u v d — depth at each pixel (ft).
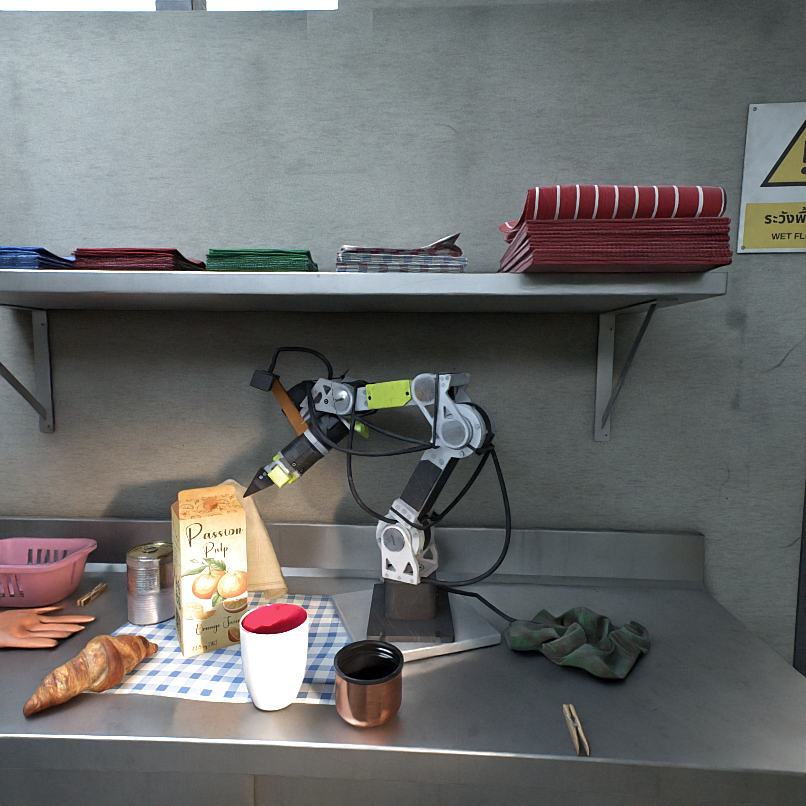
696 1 3.145
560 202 2.184
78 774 2.148
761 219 3.226
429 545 2.845
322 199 3.358
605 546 3.403
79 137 3.400
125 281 2.474
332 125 3.313
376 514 2.728
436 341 3.406
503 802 2.142
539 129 3.253
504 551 2.658
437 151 3.295
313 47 3.276
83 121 3.389
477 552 3.450
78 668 2.261
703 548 3.372
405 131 3.294
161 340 3.497
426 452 2.662
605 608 3.091
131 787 2.142
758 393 3.335
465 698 2.274
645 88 3.202
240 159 3.361
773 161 3.192
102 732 2.073
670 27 3.164
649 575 3.406
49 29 3.348
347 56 3.270
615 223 2.154
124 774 2.138
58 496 3.636
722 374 3.335
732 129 3.199
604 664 2.393
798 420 3.338
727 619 2.993
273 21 3.274
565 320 3.352
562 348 3.369
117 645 2.377
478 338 3.390
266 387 2.780
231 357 3.484
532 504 3.474
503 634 2.789
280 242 3.397
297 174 3.352
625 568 3.409
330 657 2.561
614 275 2.359
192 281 2.458
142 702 2.243
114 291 2.482
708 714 2.206
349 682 2.037
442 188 3.314
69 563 3.078
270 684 2.132
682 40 3.168
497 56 3.226
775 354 3.308
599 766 1.953
